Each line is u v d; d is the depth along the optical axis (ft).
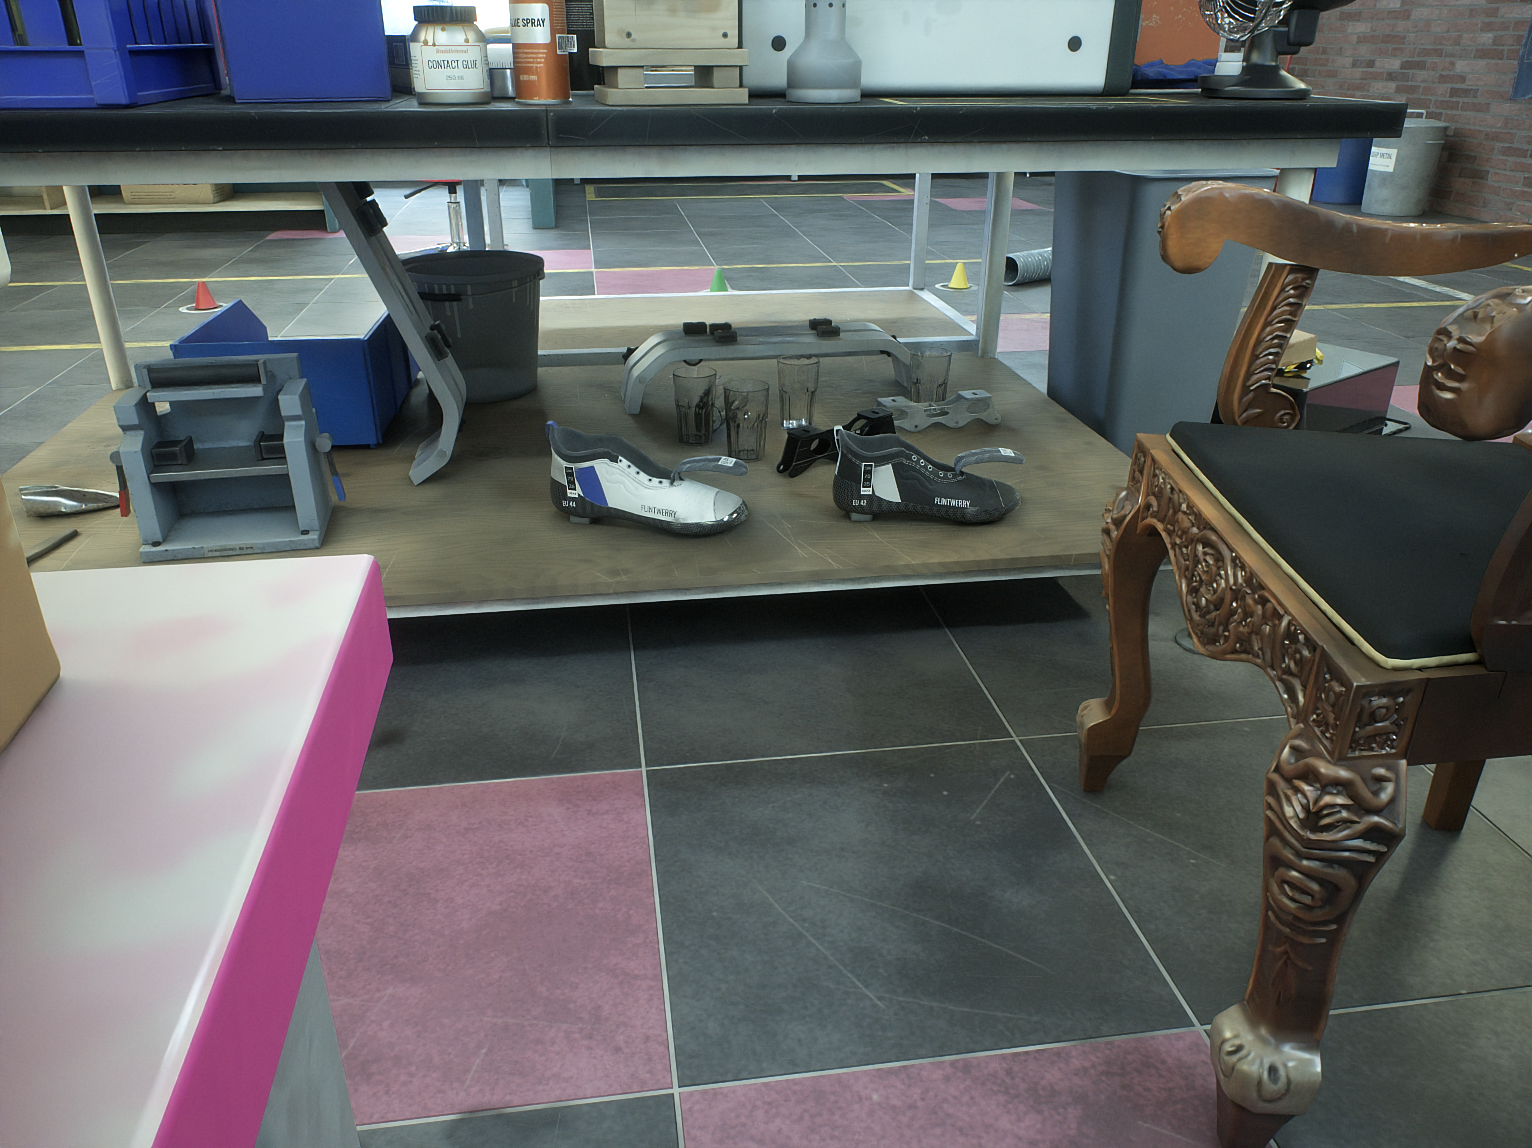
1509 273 14.946
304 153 4.152
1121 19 4.731
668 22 4.160
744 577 5.166
